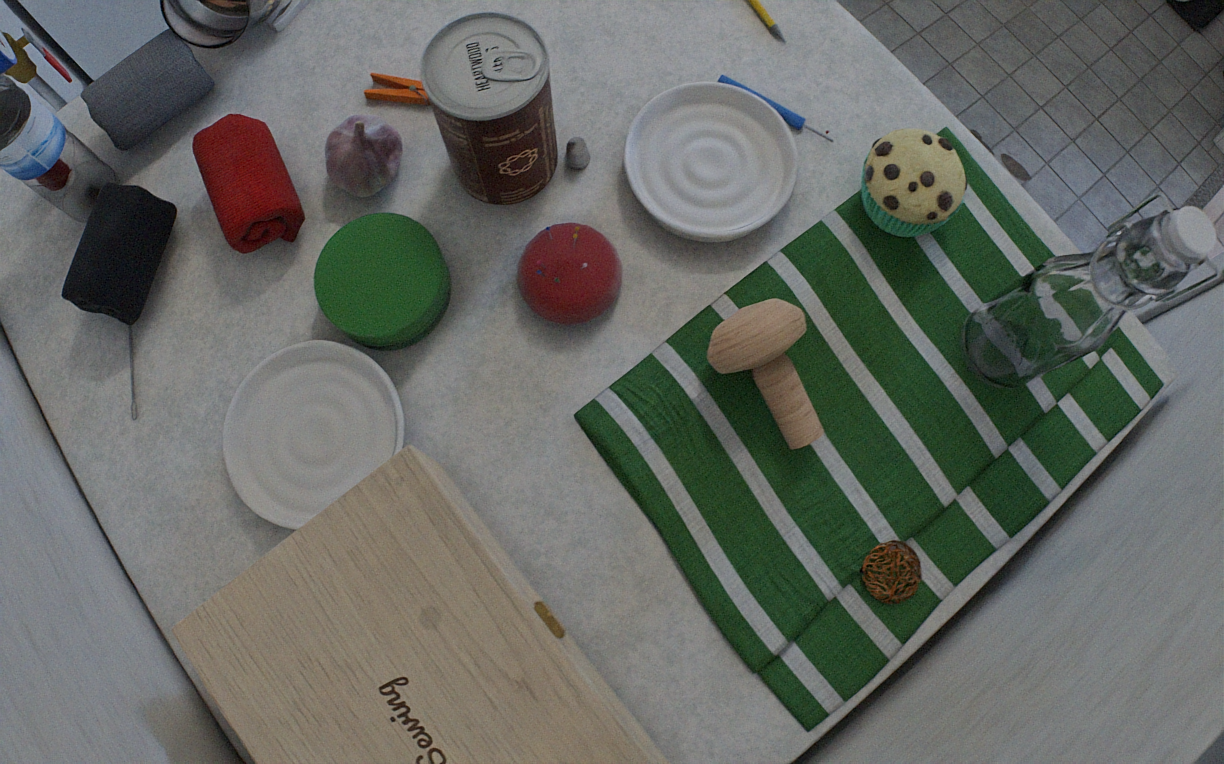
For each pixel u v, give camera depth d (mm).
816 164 558
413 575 408
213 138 505
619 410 510
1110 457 537
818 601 480
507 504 498
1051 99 1606
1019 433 506
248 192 494
